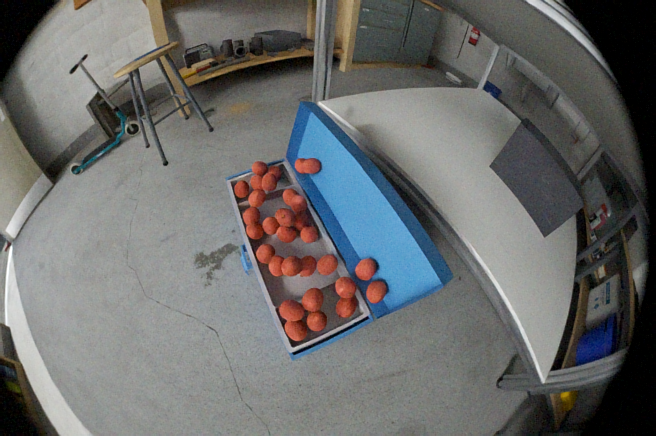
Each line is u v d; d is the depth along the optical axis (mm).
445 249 655
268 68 1410
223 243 640
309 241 474
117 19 438
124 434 259
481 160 573
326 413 412
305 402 427
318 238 511
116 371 386
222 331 510
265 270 467
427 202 481
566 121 796
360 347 505
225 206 709
